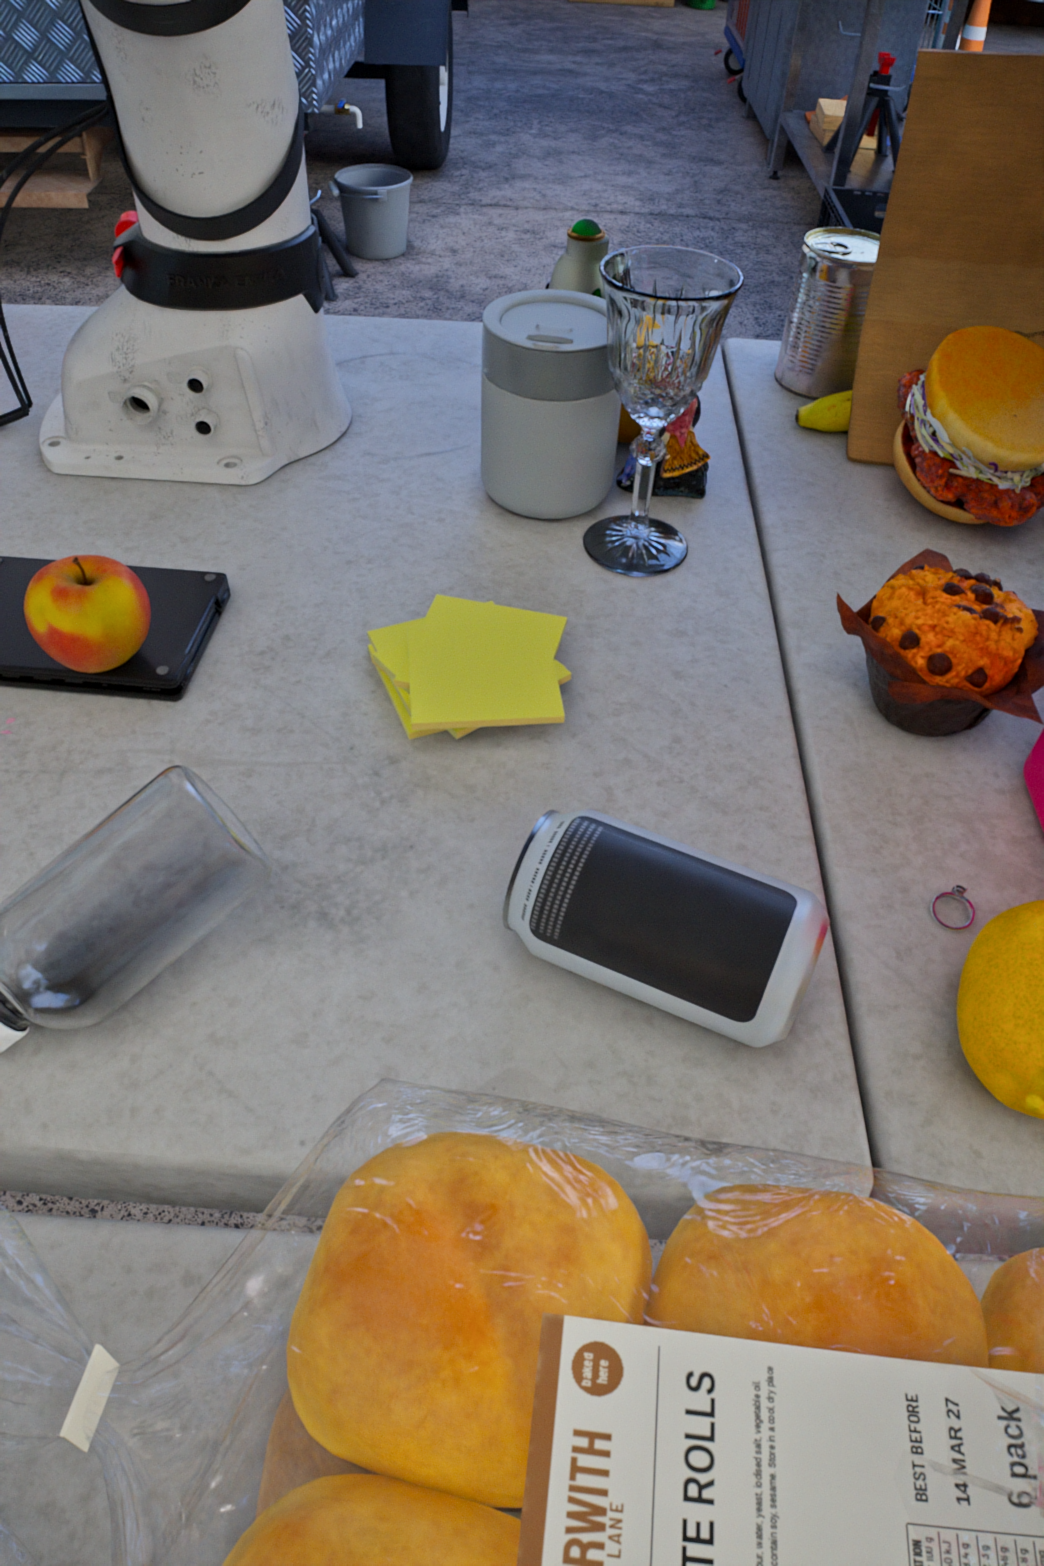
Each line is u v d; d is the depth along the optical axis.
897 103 3.472
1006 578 0.660
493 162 3.582
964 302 0.723
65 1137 0.387
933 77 0.608
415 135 3.241
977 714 0.537
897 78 3.415
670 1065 0.417
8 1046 0.401
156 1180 0.397
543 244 3.038
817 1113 0.405
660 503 0.704
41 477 0.703
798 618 0.622
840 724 0.559
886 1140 0.398
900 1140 0.398
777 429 0.783
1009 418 0.634
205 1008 0.427
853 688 0.580
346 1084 0.407
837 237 0.781
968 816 0.517
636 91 4.374
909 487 0.687
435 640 0.552
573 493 0.662
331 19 2.490
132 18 0.504
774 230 3.208
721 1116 0.403
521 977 0.444
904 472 0.684
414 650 0.546
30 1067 0.406
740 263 2.996
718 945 0.387
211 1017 0.425
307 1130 0.393
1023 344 0.656
